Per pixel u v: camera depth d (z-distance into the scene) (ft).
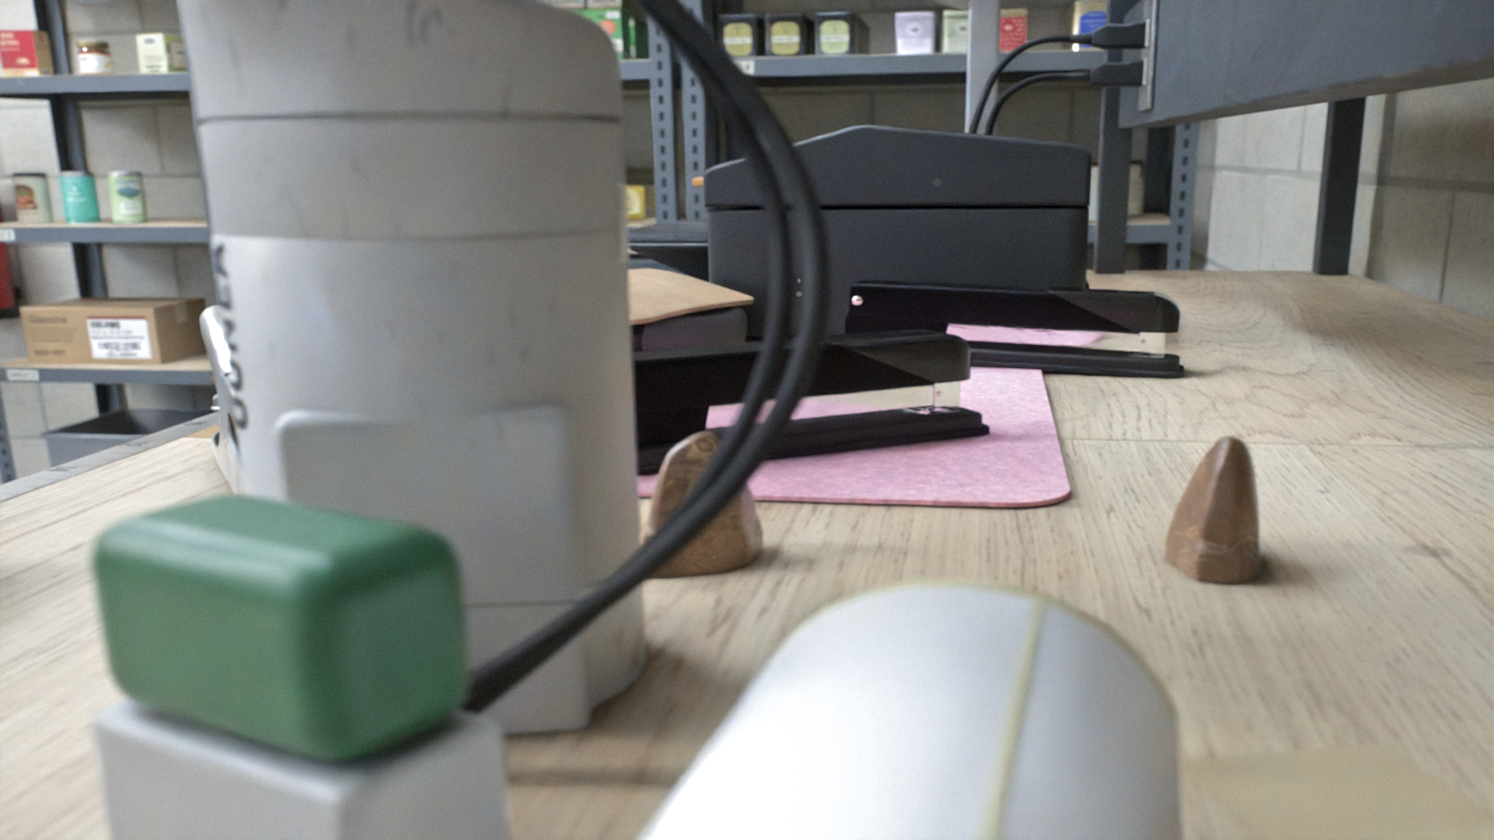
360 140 0.890
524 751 0.989
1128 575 1.382
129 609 0.694
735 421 0.887
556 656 1.005
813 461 1.871
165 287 10.815
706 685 1.108
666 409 1.813
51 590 1.376
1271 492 1.709
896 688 0.611
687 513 0.871
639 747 0.994
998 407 2.251
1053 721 0.601
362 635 0.639
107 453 2.014
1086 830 0.522
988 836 0.487
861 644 0.680
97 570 0.704
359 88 0.880
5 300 10.670
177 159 10.491
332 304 0.923
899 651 0.658
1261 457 1.904
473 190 0.912
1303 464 1.859
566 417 0.961
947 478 1.764
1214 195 7.884
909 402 2.004
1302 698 1.068
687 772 0.953
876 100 9.536
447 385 0.941
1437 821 0.869
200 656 0.672
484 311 0.936
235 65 0.899
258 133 0.908
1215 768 0.947
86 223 9.631
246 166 0.921
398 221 0.906
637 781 0.940
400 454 0.948
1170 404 2.309
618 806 0.904
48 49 9.536
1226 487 1.348
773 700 0.645
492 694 0.926
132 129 10.482
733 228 3.039
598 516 1.037
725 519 1.403
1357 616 1.253
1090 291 2.607
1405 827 0.862
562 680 1.011
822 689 0.629
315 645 0.631
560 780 0.943
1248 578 1.356
